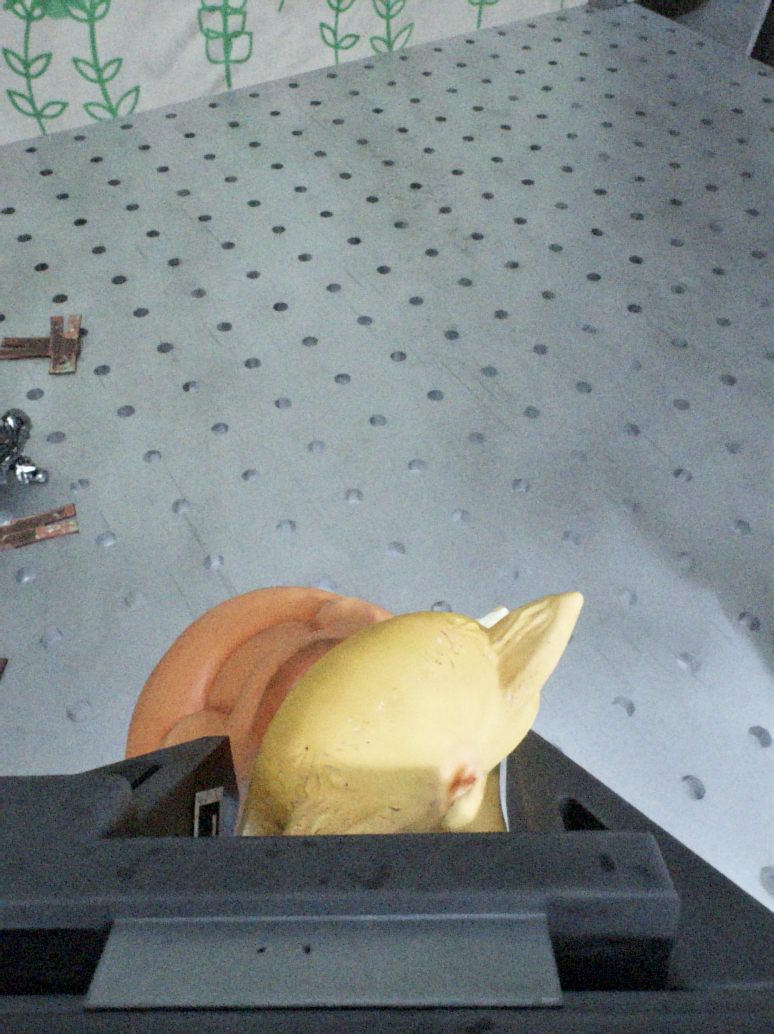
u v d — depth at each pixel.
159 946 0.066
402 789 0.099
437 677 0.105
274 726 0.115
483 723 0.105
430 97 0.830
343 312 0.596
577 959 0.069
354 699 0.104
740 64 0.897
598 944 0.068
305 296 0.608
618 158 0.755
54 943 0.075
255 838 0.073
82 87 0.750
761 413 0.535
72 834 0.075
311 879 0.069
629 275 0.634
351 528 0.466
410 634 0.113
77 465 0.493
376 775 0.099
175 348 0.566
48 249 0.641
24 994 0.074
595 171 0.738
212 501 0.477
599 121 0.802
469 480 0.491
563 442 0.514
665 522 0.473
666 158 0.756
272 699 0.140
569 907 0.067
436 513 0.474
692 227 0.680
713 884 0.094
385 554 0.454
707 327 0.593
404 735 0.100
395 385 0.546
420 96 0.831
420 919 0.067
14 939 0.075
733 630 0.427
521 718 0.110
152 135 0.766
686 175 0.736
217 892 0.068
